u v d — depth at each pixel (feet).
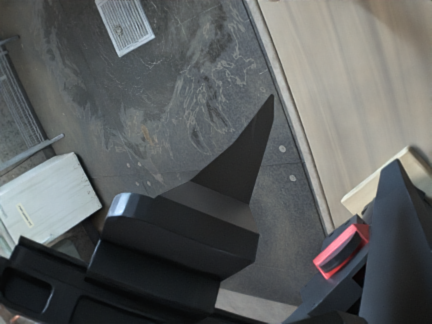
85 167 9.536
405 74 0.828
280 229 5.813
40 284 0.264
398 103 0.875
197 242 0.220
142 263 0.257
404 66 0.820
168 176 7.139
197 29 4.931
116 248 0.255
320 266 0.713
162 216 0.218
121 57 6.308
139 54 5.960
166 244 0.233
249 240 0.231
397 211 0.439
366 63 0.881
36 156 10.175
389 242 0.438
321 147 1.097
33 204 8.353
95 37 6.522
